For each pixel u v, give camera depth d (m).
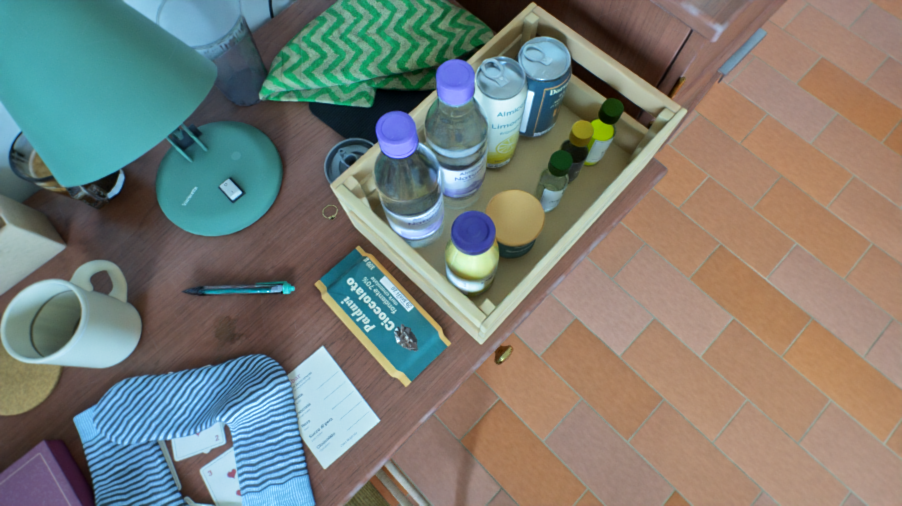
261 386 0.501
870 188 1.394
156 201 0.598
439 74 0.386
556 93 0.516
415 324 0.533
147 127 0.254
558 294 1.316
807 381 1.237
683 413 1.219
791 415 1.213
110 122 0.247
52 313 0.510
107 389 0.530
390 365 0.521
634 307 1.302
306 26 0.632
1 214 0.514
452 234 0.411
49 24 0.228
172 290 0.563
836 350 1.258
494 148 0.536
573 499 1.164
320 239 0.579
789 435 1.200
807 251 1.342
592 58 0.521
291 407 0.515
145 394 0.515
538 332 1.286
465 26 0.612
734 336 1.274
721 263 1.334
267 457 0.498
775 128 1.458
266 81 0.609
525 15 0.532
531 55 0.510
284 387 0.512
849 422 1.205
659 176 0.596
